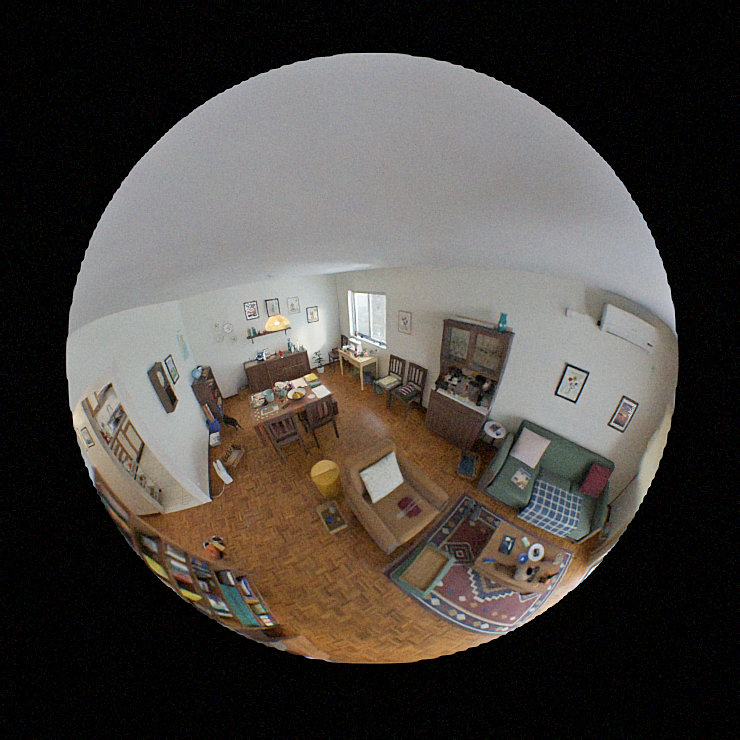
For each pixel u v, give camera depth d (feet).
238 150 0.346
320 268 8.316
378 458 5.444
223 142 0.243
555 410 5.036
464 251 3.477
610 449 2.704
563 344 4.453
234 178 0.555
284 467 7.433
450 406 7.994
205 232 1.113
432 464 7.592
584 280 2.778
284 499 5.906
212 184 0.508
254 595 1.723
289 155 0.524
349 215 1.619
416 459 7.954
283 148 0.454
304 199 1.106
